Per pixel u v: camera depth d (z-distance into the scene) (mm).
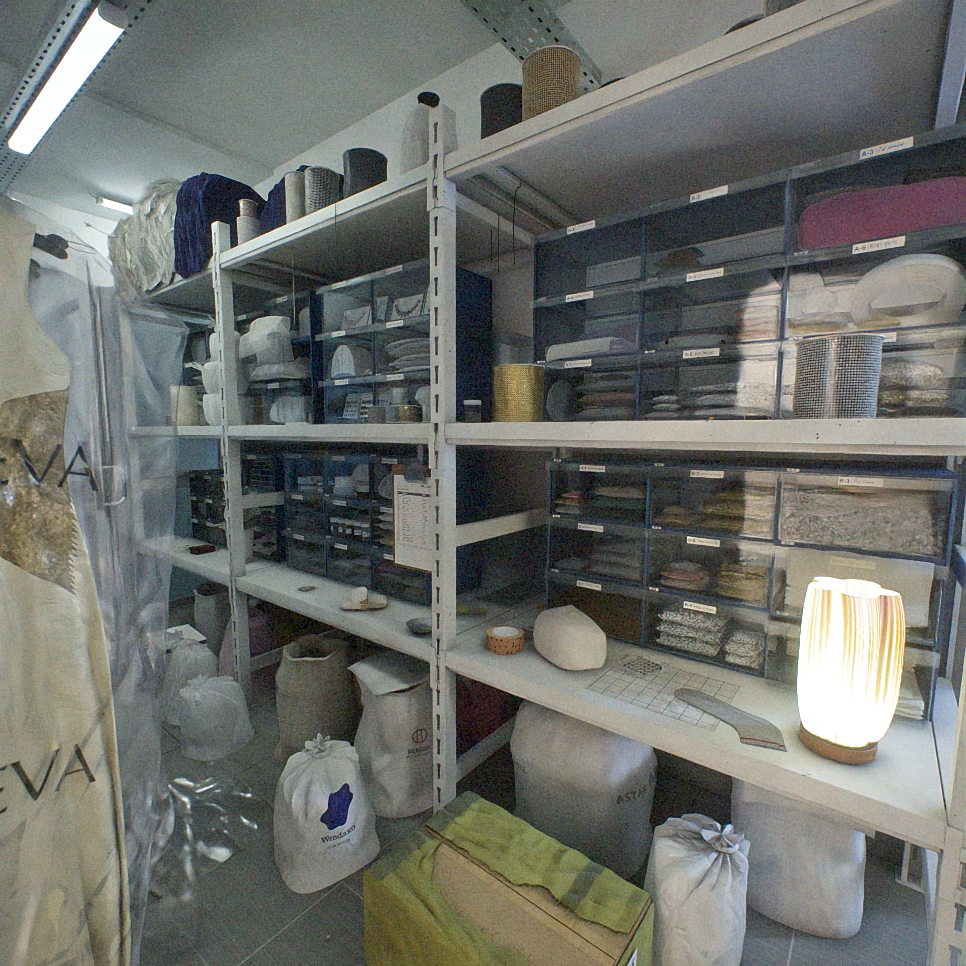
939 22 913
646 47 1767
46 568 821
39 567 812
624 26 1806
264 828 1662
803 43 892
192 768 1956
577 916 1034
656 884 1158
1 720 768
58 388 828
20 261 769
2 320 757
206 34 2082
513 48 1691
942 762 1015
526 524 1862
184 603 3281
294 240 1832
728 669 1419
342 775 1551
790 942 1293
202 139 2830
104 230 3891
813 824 1319
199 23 2025
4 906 786
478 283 1921
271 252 1955
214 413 2325
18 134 2096
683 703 1236
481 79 2187
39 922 818
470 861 1167
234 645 2355
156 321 3039
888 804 899
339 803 1496
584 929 1006
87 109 2513
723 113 1184
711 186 1534
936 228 1001
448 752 1580
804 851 1321
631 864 1499
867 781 959
